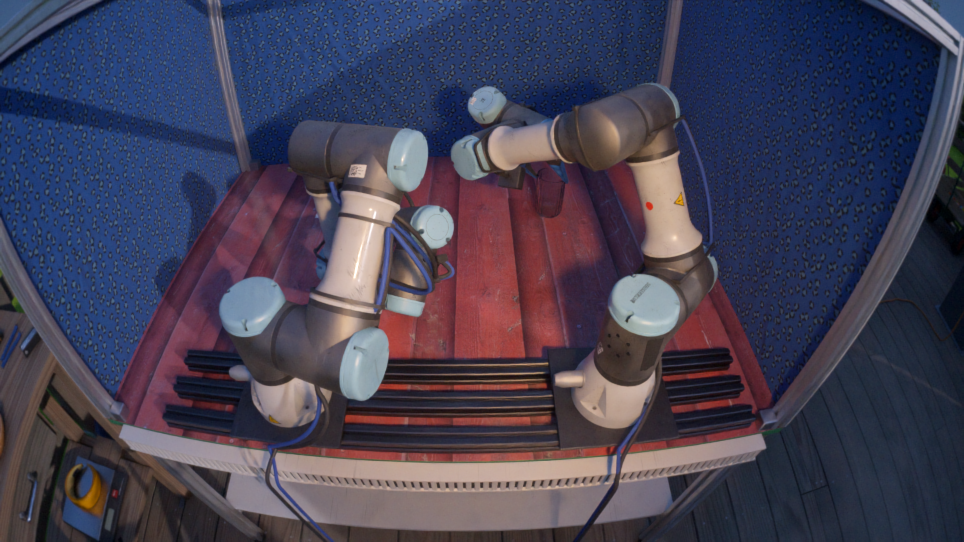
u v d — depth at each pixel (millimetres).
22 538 379
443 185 1175
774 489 1238
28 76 368
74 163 545
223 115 1107
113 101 632
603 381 607
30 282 424
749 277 795
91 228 612
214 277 911
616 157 484
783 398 621
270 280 557
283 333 511
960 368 1453
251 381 602
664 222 581
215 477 1272
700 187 996
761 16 646
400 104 1181
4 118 333
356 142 521
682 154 1083
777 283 699
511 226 1048
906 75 333
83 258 590
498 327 826
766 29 641
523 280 917
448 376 716
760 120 719
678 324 565
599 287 904
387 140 515
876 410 1401
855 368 1589
